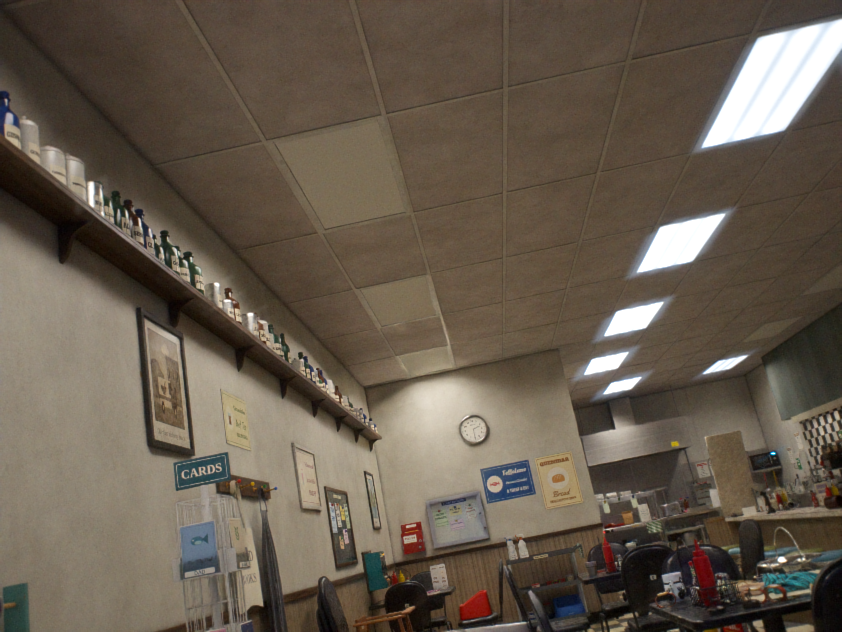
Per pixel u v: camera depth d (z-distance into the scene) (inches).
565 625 210.71
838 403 432.40
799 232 273.81
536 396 376.51
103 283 119.77
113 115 134.08
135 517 114.18
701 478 583.38
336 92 140.03
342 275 229.38
